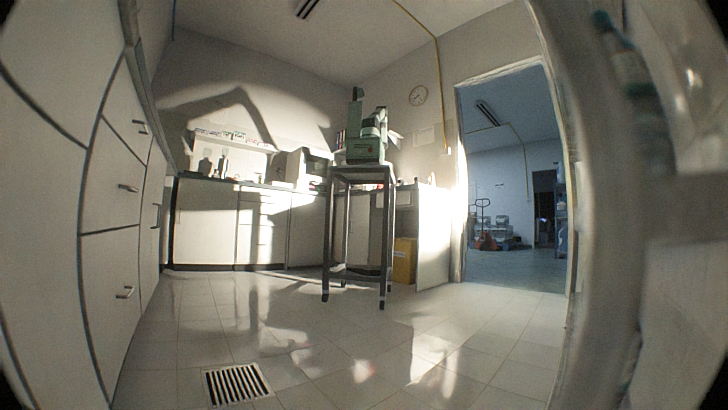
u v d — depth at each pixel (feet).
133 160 1.709
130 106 1.330
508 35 5.624
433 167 7.678
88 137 0.767
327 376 2.113
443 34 7.656
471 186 21.479
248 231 6.742
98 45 0.580
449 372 2.160
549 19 0.279
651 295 0.673
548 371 1.777
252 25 7.321
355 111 5.354
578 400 0.186
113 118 1.060
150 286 2.753
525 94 10.693
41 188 0.396
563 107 1.607
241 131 8.498
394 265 6.790
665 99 0.444
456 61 7.184
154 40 4.883
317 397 1.748
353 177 5.829
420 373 2.190
